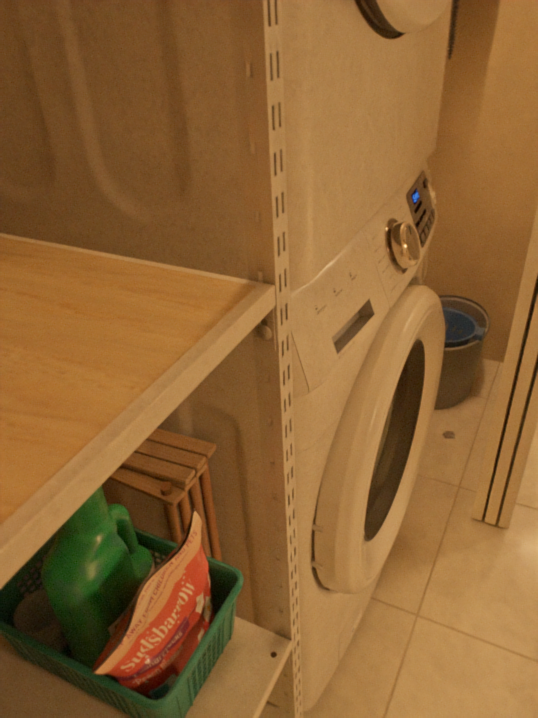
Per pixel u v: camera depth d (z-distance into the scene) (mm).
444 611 1448
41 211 784
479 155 1928
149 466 822
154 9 574
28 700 728
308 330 753
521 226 1987
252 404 802
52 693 734
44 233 804
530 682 1303
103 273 513
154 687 657
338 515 926
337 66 640
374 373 923
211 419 863
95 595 653
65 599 645
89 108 667
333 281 802
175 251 719
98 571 650
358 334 848
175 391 385
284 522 652
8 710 720
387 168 887
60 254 550
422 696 1288
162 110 628
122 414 357
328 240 733
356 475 908
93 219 751
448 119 1911
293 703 874
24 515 295
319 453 870
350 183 758
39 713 715
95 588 649
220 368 792
